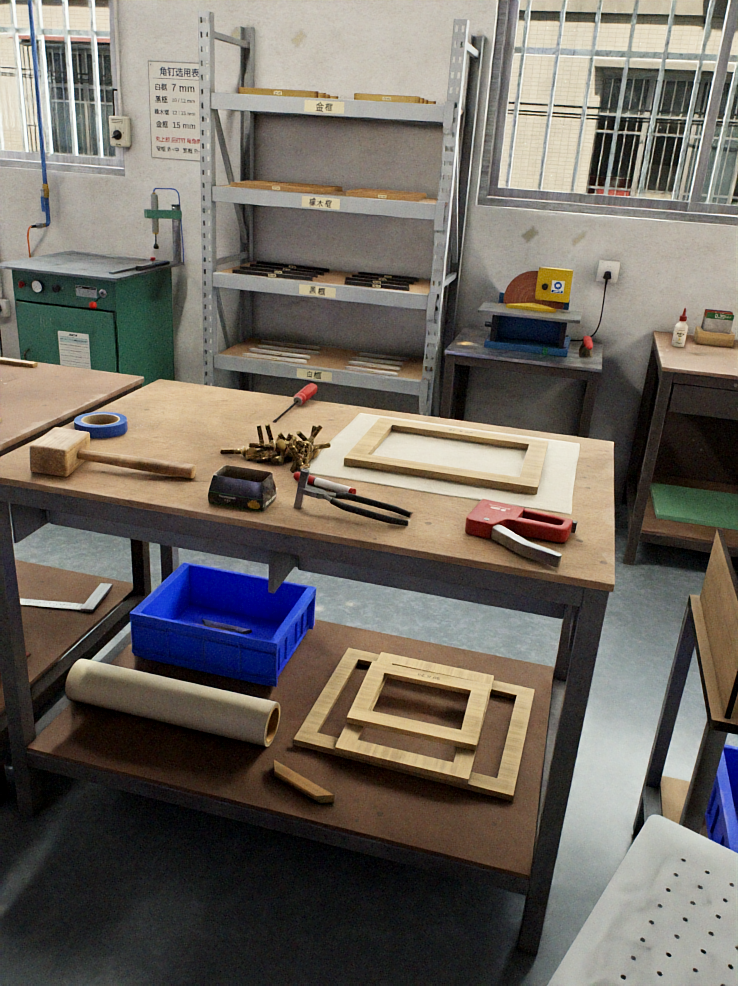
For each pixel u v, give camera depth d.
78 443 1.624
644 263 3.544
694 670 2.641
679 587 3.151
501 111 3.560
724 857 0.897
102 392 2.117
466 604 2.936
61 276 3.545
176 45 3.725
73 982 1.556
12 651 1.744
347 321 3.980
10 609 1.712
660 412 3.051
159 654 2.147
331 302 3.967
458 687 2.054
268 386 4.212
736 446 3.681
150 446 1.779
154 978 1.573
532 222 3.602
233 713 1.861
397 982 1.596
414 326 3.903
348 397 4.120
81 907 1.706
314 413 2.062
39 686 2.063
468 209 3.651
